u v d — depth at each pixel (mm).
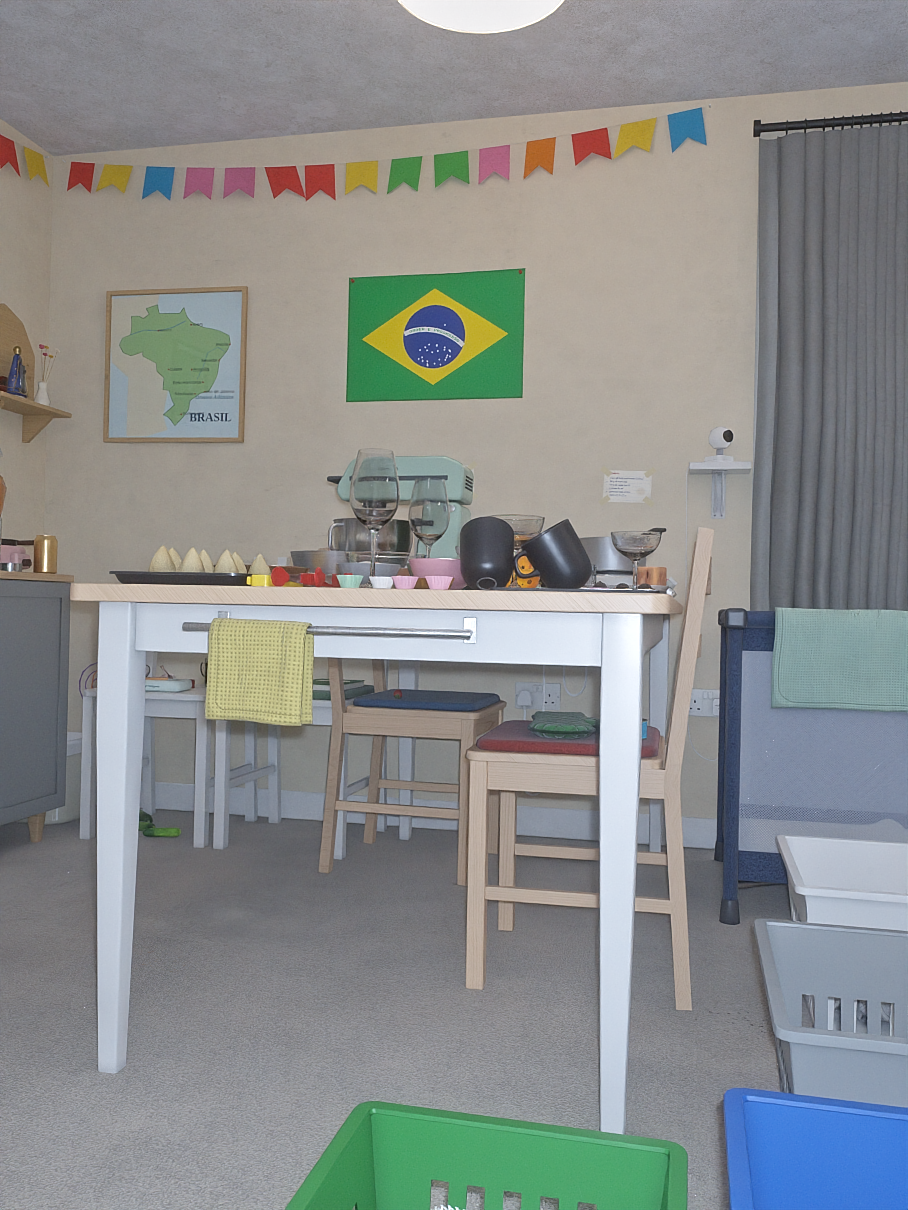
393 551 2517
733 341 3175
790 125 3082
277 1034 1730
